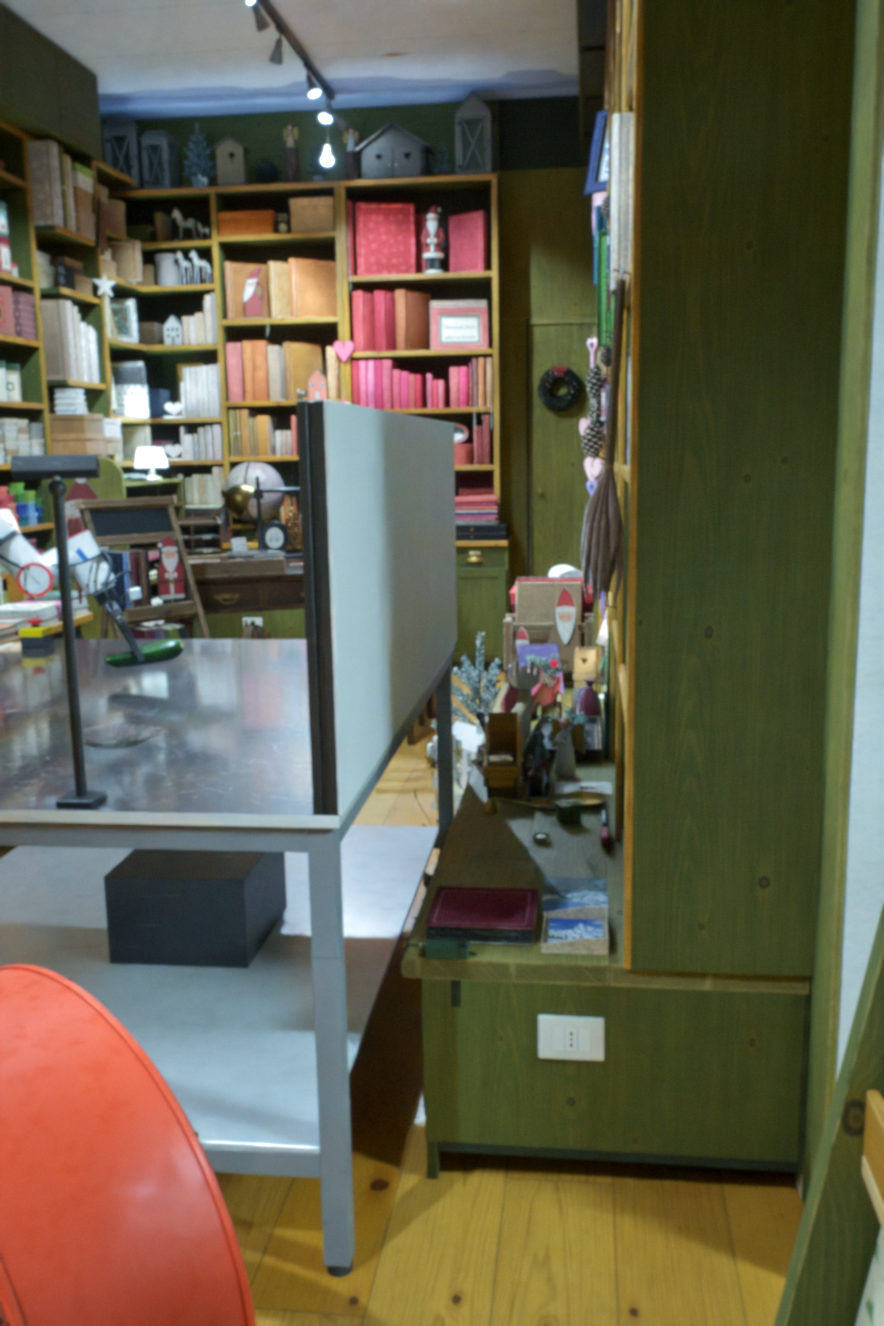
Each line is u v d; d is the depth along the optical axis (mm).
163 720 2379
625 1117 2073
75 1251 1063
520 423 7125
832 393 1789
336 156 6968
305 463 1643
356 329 6875
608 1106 2073
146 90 6521
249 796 1841
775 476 1822
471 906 2202
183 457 7134
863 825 1701
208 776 1960
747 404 1807
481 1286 1869
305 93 6624
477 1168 2175
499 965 2048
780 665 1876
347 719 1769
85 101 6085
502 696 3860
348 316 6840
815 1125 1861
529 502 7207
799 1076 2018
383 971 2477
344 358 6867
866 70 1557
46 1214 1065
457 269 6824
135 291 6942
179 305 7241
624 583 2547
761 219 1756
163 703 2542
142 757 2091
